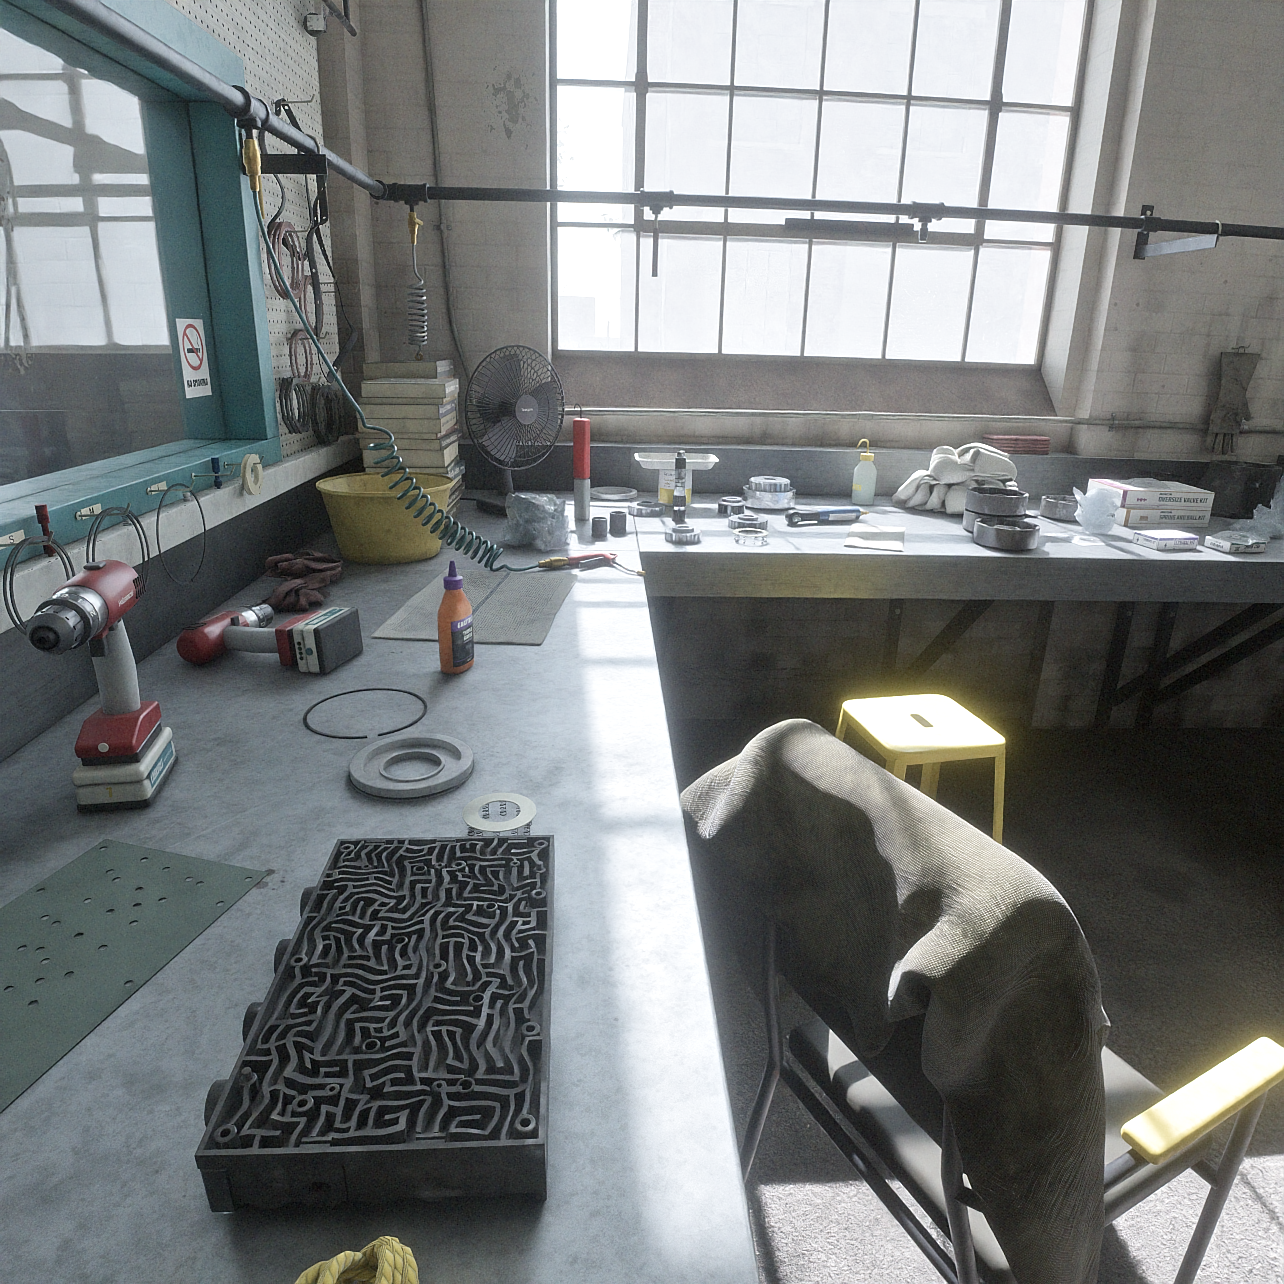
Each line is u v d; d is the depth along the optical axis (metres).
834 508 2.499
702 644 3.250
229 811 0.922
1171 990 1.958
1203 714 3.351
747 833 0.951
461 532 2.260
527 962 0.642
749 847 0.944
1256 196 2.702
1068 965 0.710
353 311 2.616
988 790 2.857
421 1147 0.479
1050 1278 0.746
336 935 0.651
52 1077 0.580
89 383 2.727
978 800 2.793
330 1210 0.499
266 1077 0.522
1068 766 3.033
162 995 0.660
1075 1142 0.732
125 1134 0.541
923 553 2.161
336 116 2.431
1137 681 3.046
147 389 2.744
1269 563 2.204
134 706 0.948
